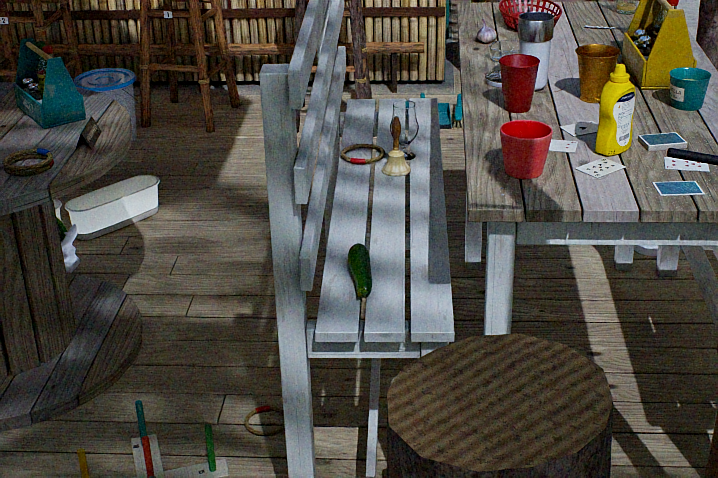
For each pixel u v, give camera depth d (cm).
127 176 453.5
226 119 509.3
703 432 290.8
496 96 263.5
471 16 325.9
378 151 311.6
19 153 285.8
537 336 334.9
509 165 219.4
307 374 236.4
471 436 54.1
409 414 55.8
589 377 58.4
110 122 311.0
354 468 281.6
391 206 278.9
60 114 308.4
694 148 231.4
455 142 476.1
